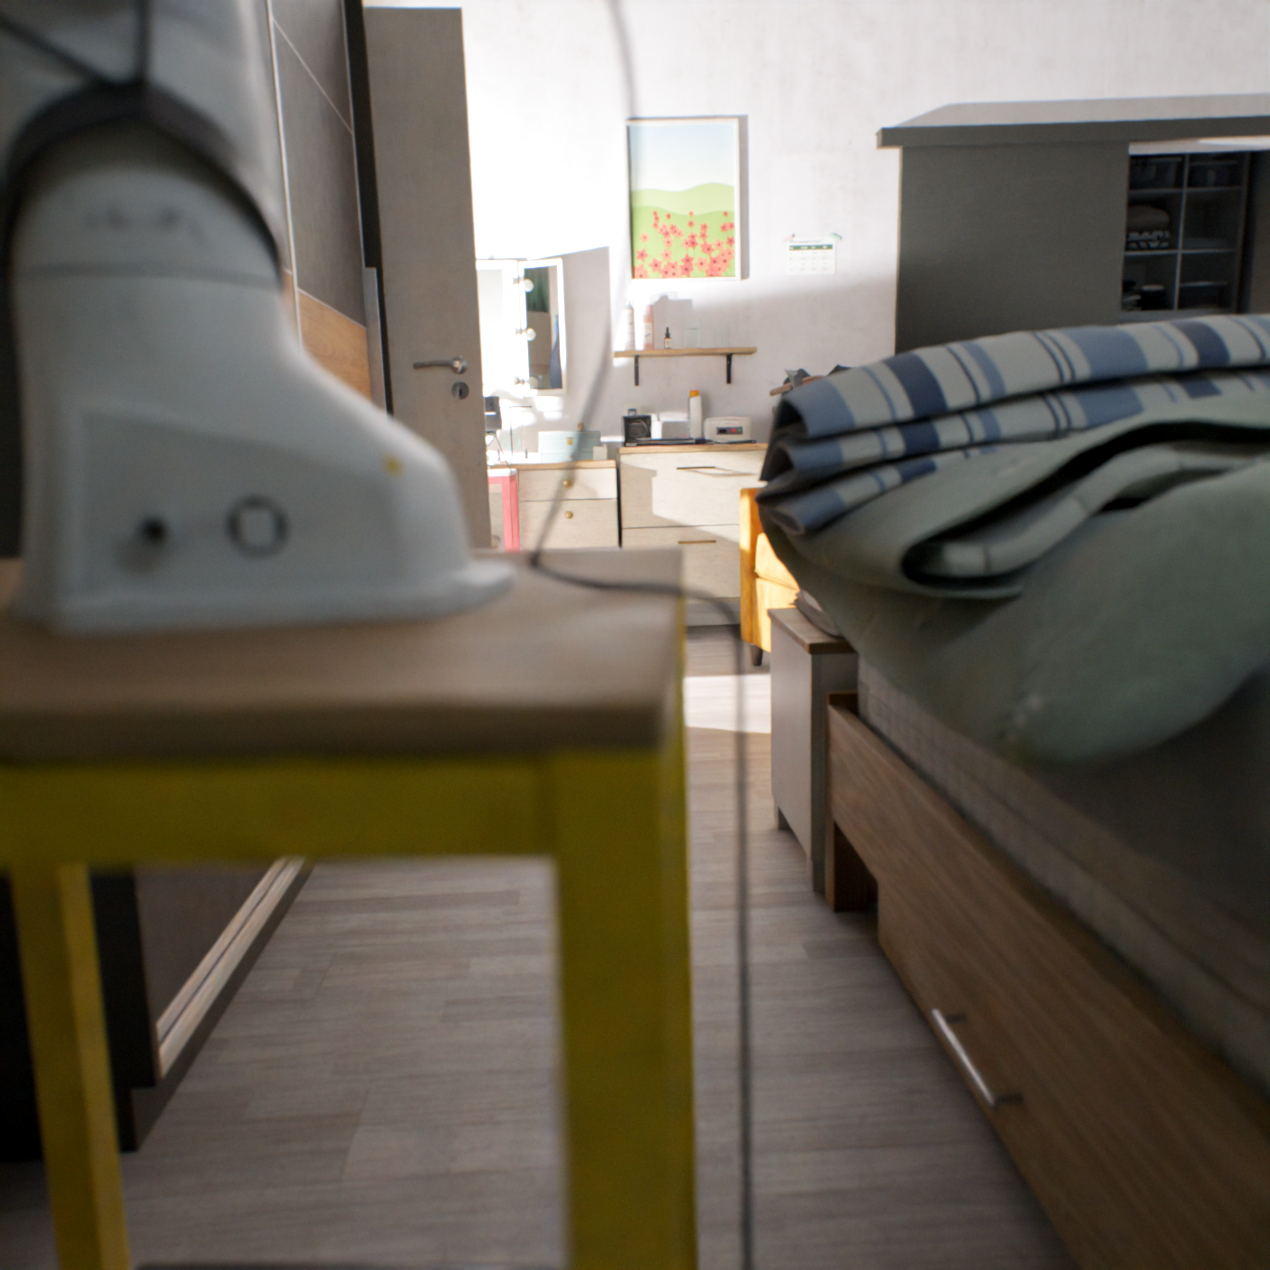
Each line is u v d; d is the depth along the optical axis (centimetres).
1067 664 70.4
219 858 30.2
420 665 33.6
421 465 47.5
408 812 29.7
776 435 121.4
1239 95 458.0
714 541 431.8
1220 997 77.8
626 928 29.8
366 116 291.8
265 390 45.1
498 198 447.7
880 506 102.0
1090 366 109.3
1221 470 90.3
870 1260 107.2
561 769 29.1
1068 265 459.1
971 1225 111.7
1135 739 67.3
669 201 451.0
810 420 108.7
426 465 48.1
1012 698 72.6
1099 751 67.0
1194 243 659.8
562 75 440.9
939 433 109.4
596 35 439.1
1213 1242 75.0
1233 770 71.1
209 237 45.0
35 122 42.4
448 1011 155.8
